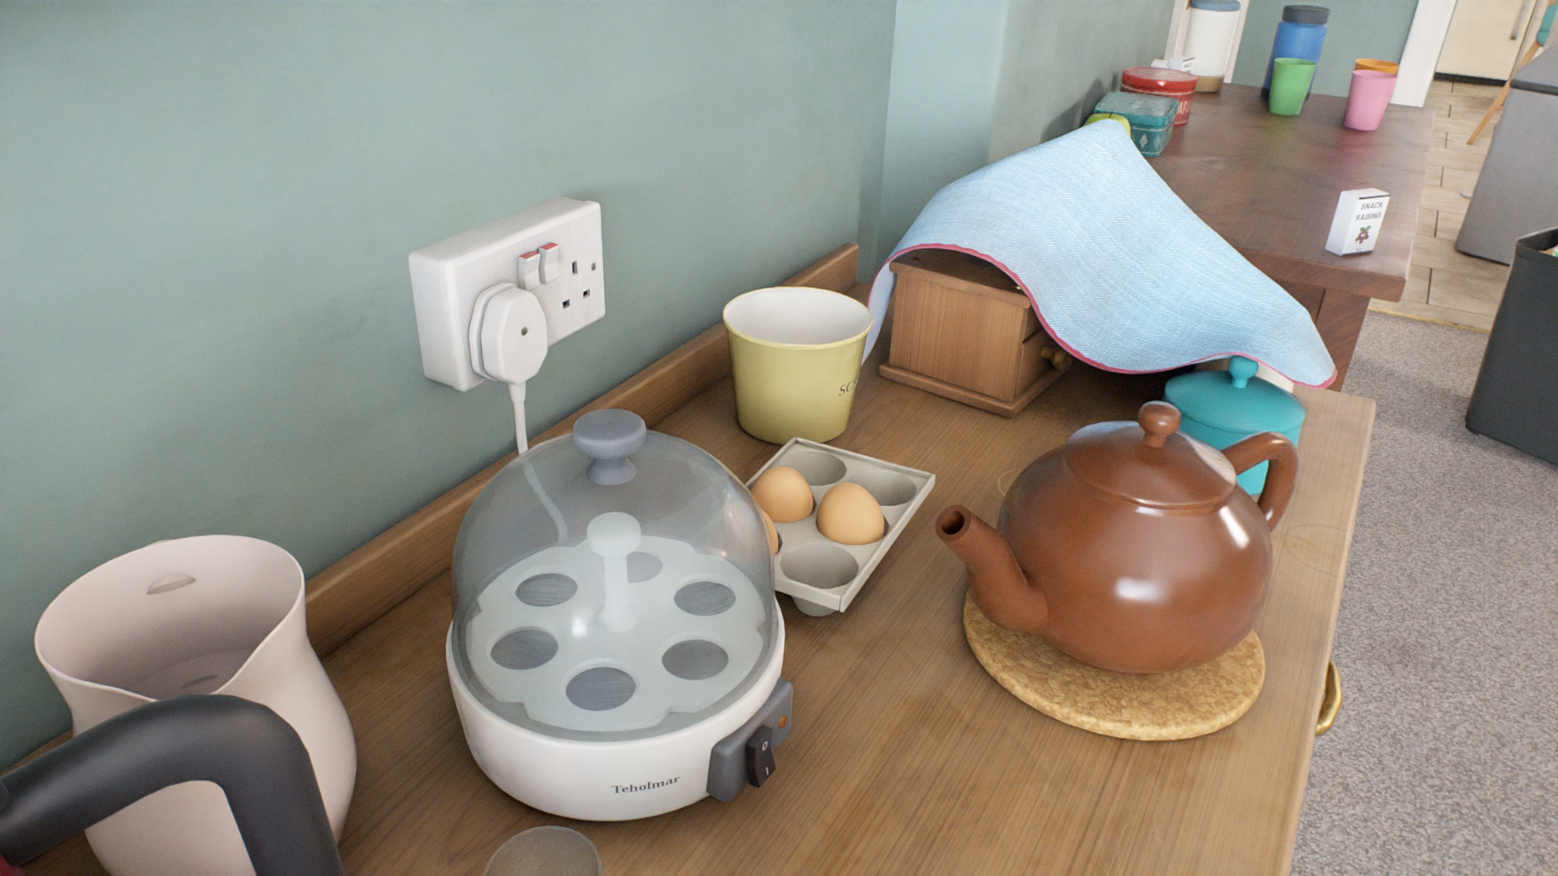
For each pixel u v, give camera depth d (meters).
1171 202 0.899
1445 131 5.823
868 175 1.212
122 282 0.506
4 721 0.513
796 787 0.558
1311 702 0.624
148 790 0.293
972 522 0.547
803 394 0.832
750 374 0.837
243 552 0.494
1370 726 1.890
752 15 0.916
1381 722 1.899
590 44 0.747
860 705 0.611
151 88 0.493
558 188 0.758
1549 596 2.233
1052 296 0.880
